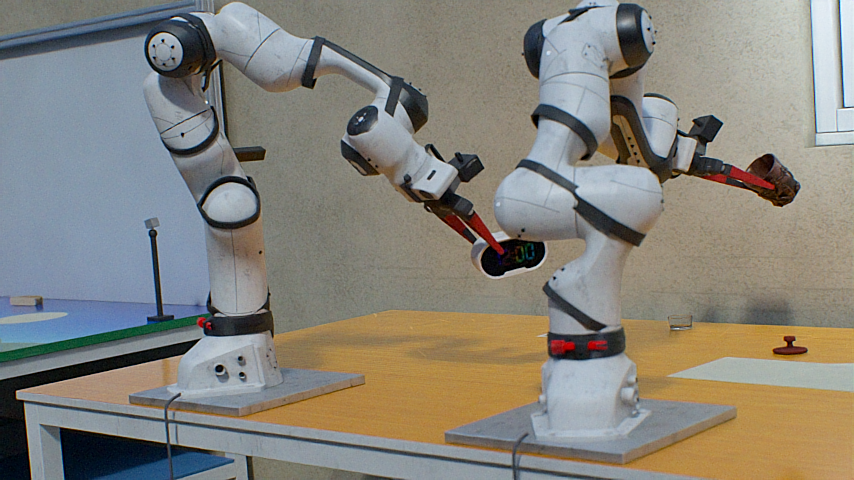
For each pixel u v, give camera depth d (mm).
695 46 3145
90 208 4770
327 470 4169
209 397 2515
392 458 2156
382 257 3904
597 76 2085
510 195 2036
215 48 2459
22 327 4190
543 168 2031
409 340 3153
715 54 3112
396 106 2436
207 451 4561
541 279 3526
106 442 4695
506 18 3503
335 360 2944
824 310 3006
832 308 2992
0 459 4548
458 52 3624
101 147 4684
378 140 2341
